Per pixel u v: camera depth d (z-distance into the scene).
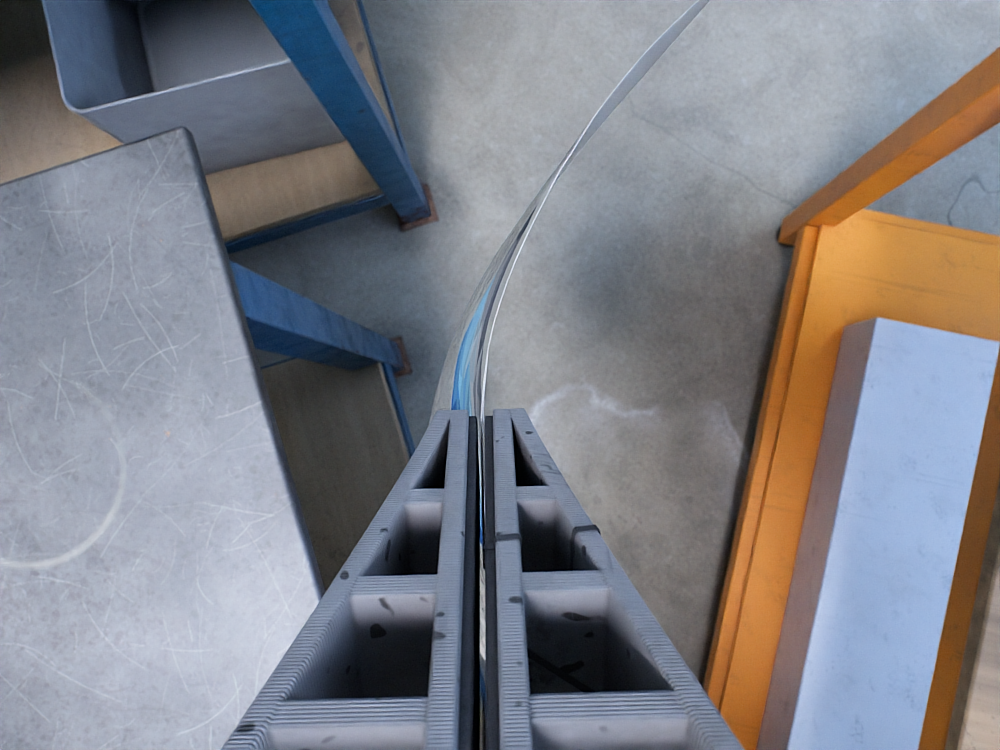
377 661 0.077
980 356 0.924
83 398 0.408
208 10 1.047
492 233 1.207
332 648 0.070
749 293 1.186
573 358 1.196
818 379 1.031
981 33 1.181
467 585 0.075
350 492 1.025
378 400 1.026
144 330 0.408
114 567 0.405
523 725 0.059
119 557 0.405
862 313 1.031
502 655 0.066
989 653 0.481
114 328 0.408
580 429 1.192
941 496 0.922
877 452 0.926
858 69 1.188
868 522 0.925
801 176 1.187
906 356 0.928
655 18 1.204
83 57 0.869
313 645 0.067
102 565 0.405
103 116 0.824
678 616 1.178
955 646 0.510
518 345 1.200
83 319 0.409
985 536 0.503
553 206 1.203
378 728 0.060
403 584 0.074
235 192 1.042
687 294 1.190
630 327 1.193
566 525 0.083
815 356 1.032
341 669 0.073
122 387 0.407
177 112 0.852
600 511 1.188
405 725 0.060
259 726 0.060
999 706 0.480
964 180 1.176
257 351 1.218
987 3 1.182
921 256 1.029
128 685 0.403
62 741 0.404
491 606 0.072
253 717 0.061
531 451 0.095
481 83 1.214
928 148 0.743
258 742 0.059
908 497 0.923
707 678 1.055
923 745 0.522
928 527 0.921
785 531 1.028
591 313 1.196
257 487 0.403
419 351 1.207
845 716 0.920
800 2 1.195
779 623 1.025
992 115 0.655
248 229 1.041
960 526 0.920
